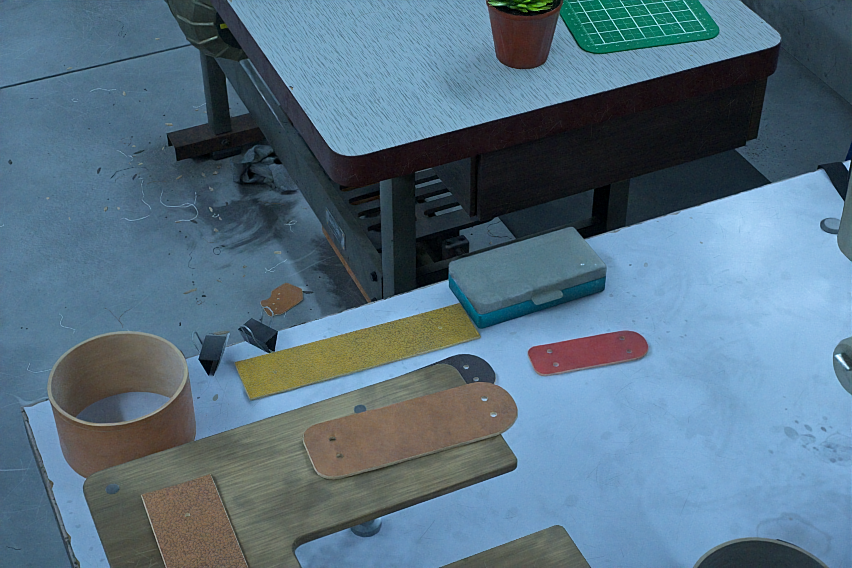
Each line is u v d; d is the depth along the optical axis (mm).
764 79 1791
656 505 1207
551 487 1222
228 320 2520
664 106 1744
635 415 1285
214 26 2122
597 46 1746
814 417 1283
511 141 1662
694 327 1372
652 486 1223
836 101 3027
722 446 1257
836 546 1174
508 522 1194
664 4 1820
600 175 1768
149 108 3015
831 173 1550
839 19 2978
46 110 3011
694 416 1284
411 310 1391
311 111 1647
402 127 1622
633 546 1175
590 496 1215
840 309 1390
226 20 1862
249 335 1337
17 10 3317
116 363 1284
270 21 1796
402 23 1792
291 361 1334
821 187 1536
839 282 1420
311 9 1818
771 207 1511
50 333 2496
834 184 1538
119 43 3208
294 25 1789
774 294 1407
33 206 2766
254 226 2717
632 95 1698
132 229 2712
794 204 1514
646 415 1285
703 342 1356
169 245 2676
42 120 2983
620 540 1179
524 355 1344
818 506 1206
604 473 1234
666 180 2816
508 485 1224
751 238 1472
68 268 2627
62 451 1246
